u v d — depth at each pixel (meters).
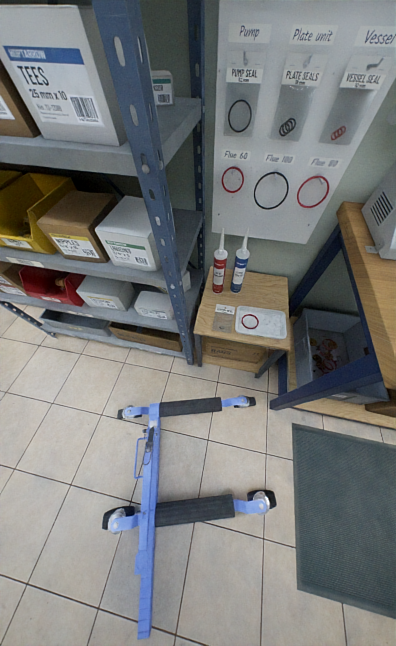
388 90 0.431
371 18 0.350
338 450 0.969
